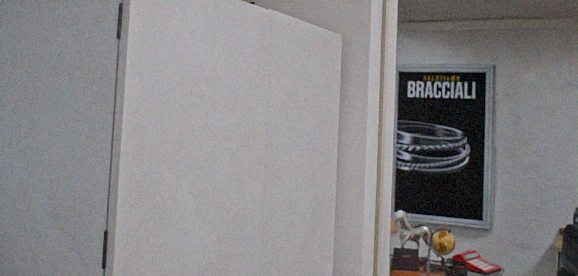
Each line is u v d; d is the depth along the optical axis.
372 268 1.789
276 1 1.911
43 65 1.028
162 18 1.029
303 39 1.532
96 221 0.946
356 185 1.743
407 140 5.163
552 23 4.752
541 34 4.805
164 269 1.030
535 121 4.760
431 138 5.080
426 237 4.117
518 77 4.846
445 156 5.017
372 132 1.784
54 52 1.020
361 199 1.733
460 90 5.019
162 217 1.027
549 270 4.608
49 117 1.010
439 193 5.007
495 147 4.867
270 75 1.377
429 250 4.155
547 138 4.711
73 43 1.003
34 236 0.999
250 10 1.278
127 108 0.954
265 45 1.333
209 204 1.147
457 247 4.911
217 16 1.172
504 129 4.852
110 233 0.933
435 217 4.986
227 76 1.202
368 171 1.753
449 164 4.996
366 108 1.754
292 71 1.477
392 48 1.957
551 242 4.623
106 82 0.965
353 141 1.760
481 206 4.858
